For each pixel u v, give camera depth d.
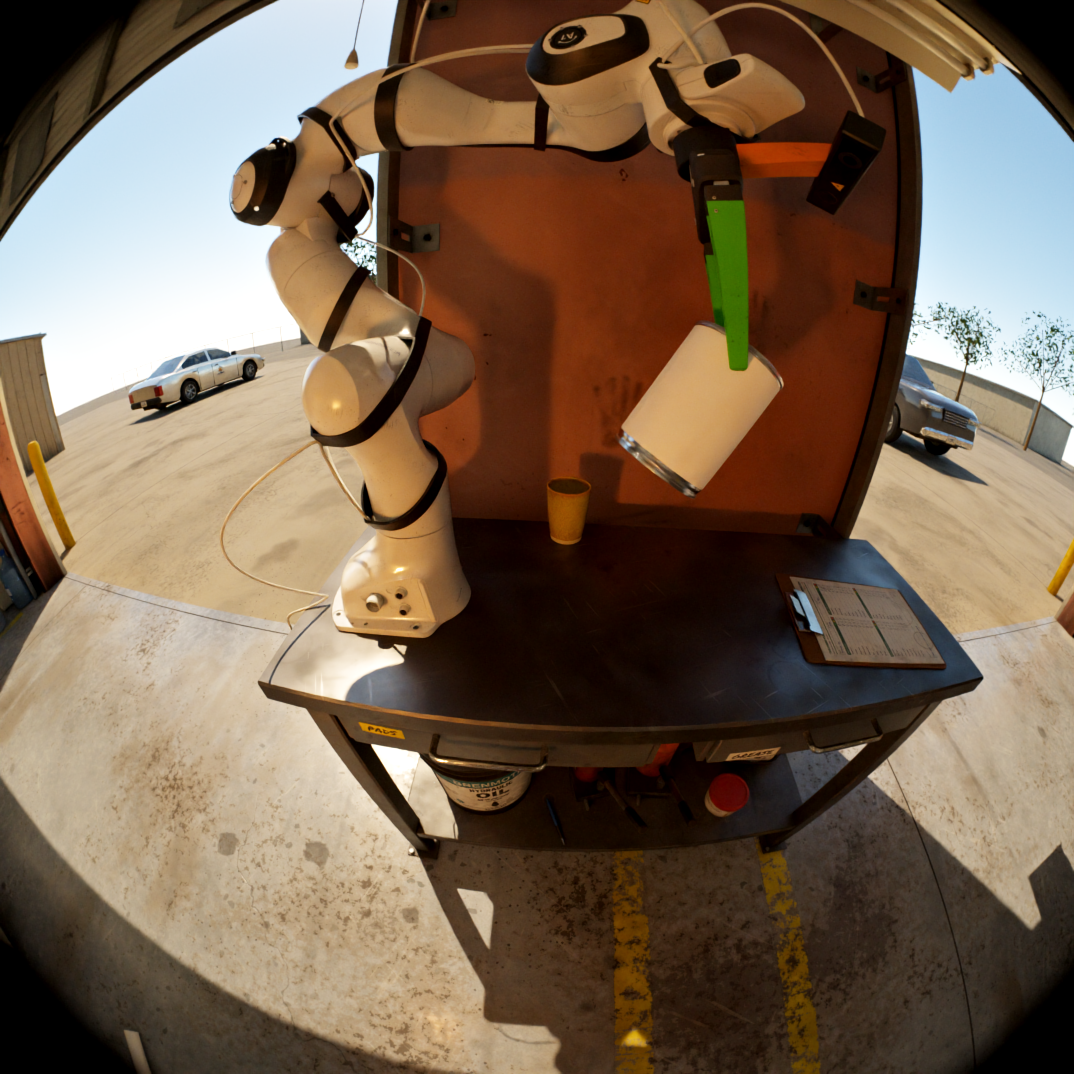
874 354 0.711
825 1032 0.322
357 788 1.057
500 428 0.872
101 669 1.142
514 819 0.873
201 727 1.096
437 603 0.542
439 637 0.537
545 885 0.854
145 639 1.391
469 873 0.870
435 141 0.296
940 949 0.381
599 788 0.920
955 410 4.562
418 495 0.468
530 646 0.532
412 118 0.251
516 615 0.584
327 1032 0.363
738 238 0.184
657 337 0.752
